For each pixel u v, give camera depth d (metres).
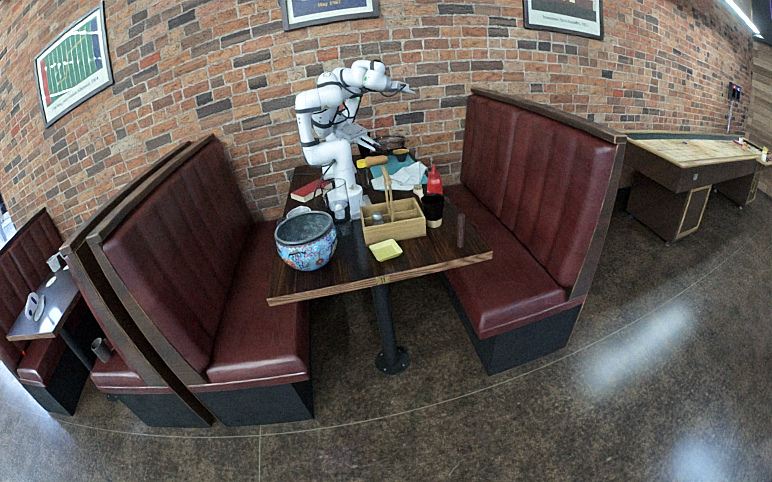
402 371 1.458
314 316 1.834
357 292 1.988
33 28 0.650
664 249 1.953
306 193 1.406
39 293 0.932
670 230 1.902
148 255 0.804
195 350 0.928
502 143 1.503
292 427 1.225
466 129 1.900
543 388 1.271
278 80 1.564
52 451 0.722
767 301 1.175
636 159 1.798
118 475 0.822
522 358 1.371
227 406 1.110
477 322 1.173
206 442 1.115
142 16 1.085
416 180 1.446
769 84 1.882
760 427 0.579
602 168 0.907
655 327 1.392
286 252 0.864
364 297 1.944
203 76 1.422
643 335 1.373
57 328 0.742
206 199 1.320
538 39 1.721
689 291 1.537
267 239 1.754
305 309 1.324
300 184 1.586
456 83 1.800
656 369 1.173
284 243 0.851
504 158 1.506
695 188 1.541
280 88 1.591
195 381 0.981
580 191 1.004
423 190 1.365
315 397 1.364
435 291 1.929
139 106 1.366
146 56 1.229
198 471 0.977
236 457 1.071
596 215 0.998
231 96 1.534
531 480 0.921
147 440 1.053
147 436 1.073
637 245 2.050
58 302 0.867
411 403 1.311
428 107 1.849
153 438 1.072
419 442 1.144
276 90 1.591
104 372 0.906
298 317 1.218
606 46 1.803
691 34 1.789
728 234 1.947
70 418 0.992
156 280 0.815
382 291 1.224
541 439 1.063
